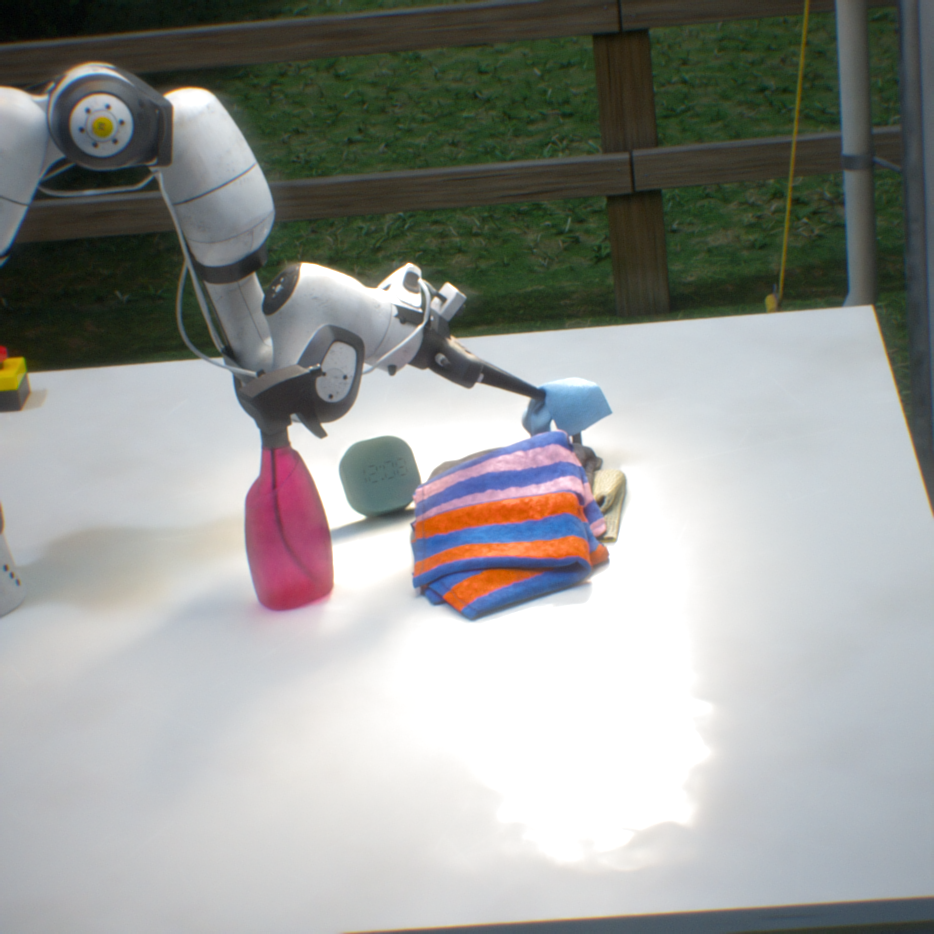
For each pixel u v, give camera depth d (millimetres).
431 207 5777
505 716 2665
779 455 3189
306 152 7356
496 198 5762
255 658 2839
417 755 2610
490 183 5749
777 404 3335
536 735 2623
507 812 2494
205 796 2579
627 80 5686
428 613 2895
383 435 3148
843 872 2341
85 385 3648
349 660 2812
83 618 2972
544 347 3602
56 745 2706
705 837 2418
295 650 2846
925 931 2331
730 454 3207
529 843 2439
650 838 2426
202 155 2869
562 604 2882
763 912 2307
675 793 2494
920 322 4204
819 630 2765
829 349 3488
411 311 3027
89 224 5822
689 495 3110
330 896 2391
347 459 3129
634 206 5803
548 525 2954
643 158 5712
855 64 4139
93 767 2655
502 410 3410
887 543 2938
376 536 3094
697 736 2588
